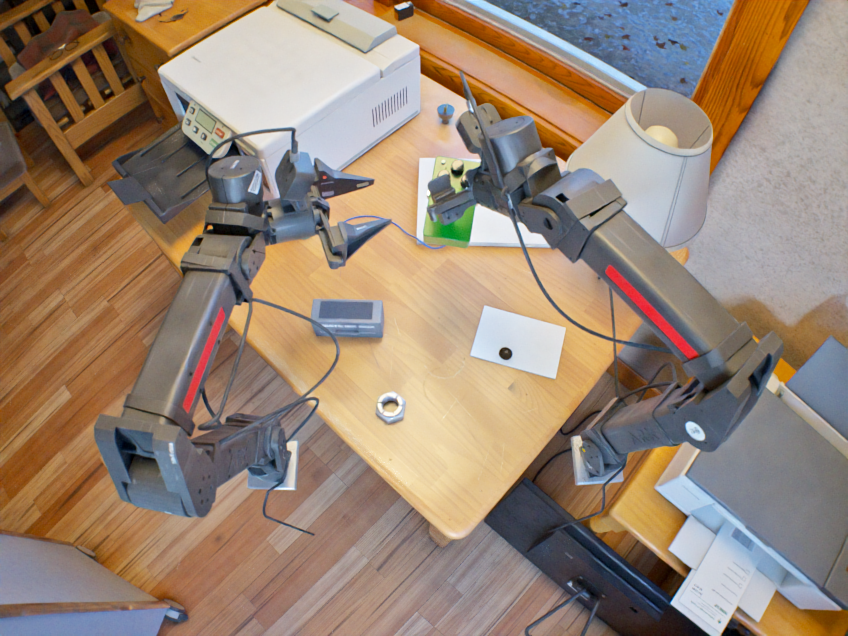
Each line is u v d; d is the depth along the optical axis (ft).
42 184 6.861
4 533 3.438
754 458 2.652
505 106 3.963
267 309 3.181
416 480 2.735
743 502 2.542
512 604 4.555
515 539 4.645
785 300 3.271
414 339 3.102
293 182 1.905
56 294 5.991
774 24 2.095
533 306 3.209
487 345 3.077
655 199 2.431
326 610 4.509
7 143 6.001
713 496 2.571
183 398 1.517
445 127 3.890
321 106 3.091
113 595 3.610
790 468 2.617
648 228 2.542
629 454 5.210
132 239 6.368
